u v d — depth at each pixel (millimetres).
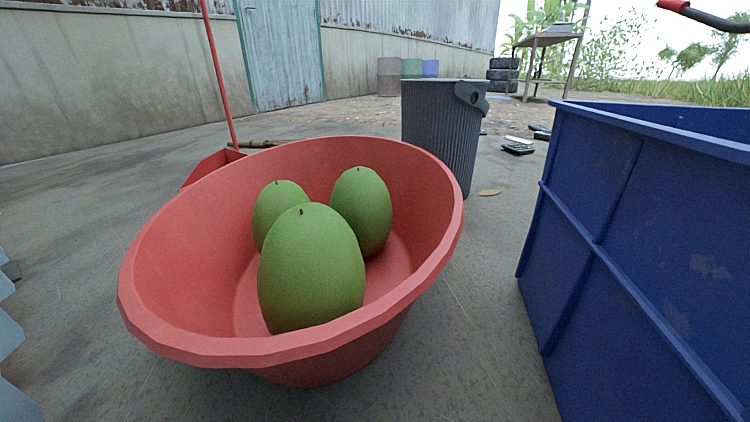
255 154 460
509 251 422
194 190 329
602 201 172
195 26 1969
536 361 252
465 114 486
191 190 323
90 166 1141
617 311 148
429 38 4818
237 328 304
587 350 175
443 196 314
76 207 676
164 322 131
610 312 154
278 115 2364
